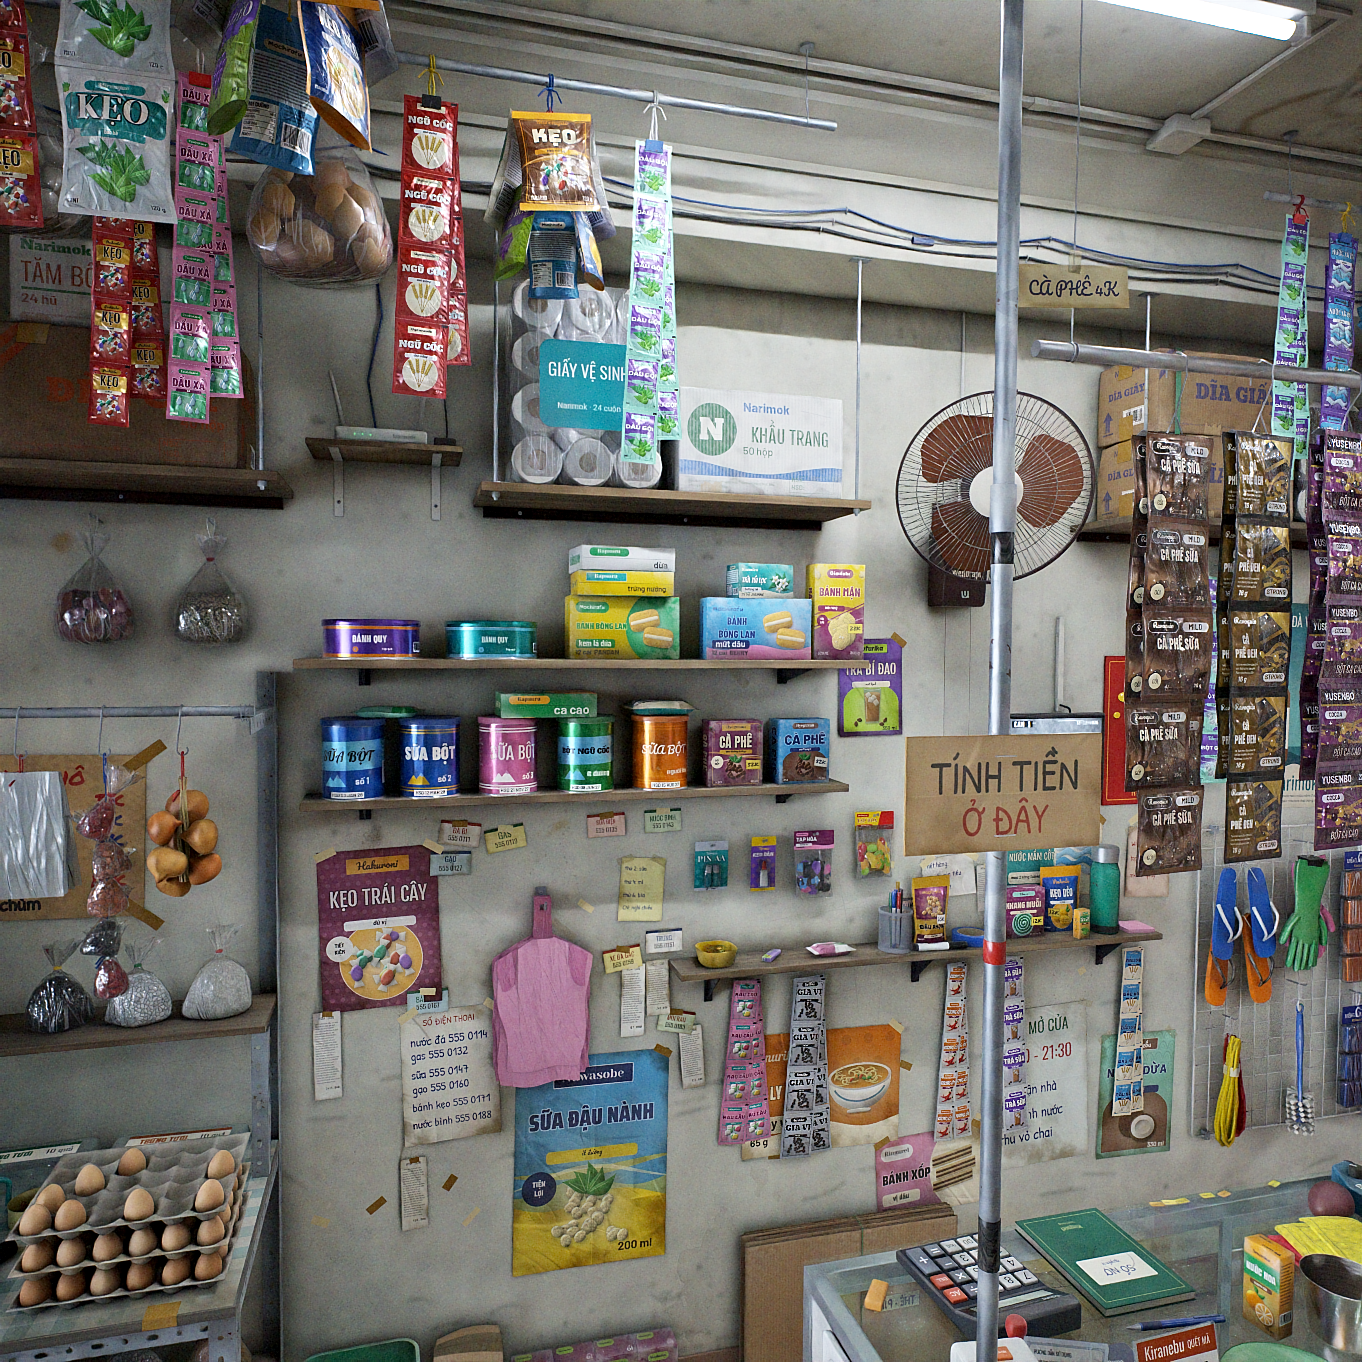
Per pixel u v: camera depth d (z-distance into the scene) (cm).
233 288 159.6
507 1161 221.1
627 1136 228.2
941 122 201.6
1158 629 100.5
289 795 205.8
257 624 202.9
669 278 179.1
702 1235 234.2
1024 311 242.4
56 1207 154.3
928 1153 249.5
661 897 228.0
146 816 198.8
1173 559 100.6
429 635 212.2
